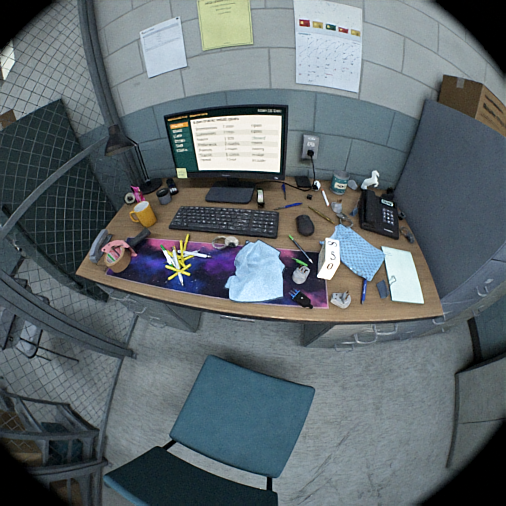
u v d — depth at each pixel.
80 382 0.814
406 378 0.730
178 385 0.906
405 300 0.433
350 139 0.692
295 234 0.657
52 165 0.673
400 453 0.361
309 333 0.885
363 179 0.837
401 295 0.446
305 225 0.633
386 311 0.432
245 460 0.348
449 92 0.239
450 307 0.472
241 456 0.360
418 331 0.766
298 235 0.653
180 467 0.246
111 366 0.949
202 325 1.176
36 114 0.411
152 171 1.024
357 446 0.522
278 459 0.342
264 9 0.290
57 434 0.271
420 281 0.470
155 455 0.258
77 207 0.958
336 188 0.789
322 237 0.639
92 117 0.700
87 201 1.043
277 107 0.503
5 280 0.275
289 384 0.538
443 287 0.427
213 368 0.595
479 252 0.262
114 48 0.386
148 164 0.983
